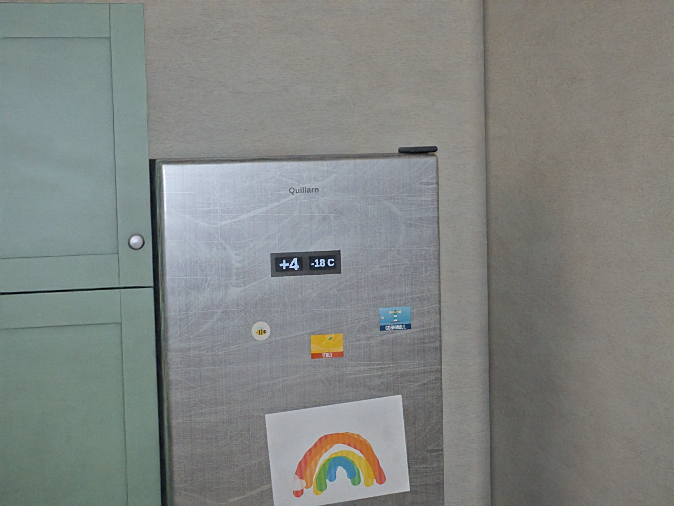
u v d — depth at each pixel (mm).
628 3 2577
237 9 3210
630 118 2589
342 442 2634
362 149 3316
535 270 3103
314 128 3280
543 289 3060
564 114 2901
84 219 2564
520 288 3202
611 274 2702
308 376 2608
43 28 2512
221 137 3221
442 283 3396
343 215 2604
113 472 2613
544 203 3033
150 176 2666
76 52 2539
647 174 2529
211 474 2570
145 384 2610
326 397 2620
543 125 3019
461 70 3370
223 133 3222
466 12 3363
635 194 2582
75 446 2590
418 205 2643
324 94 3281
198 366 2549
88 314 2571
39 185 2538
